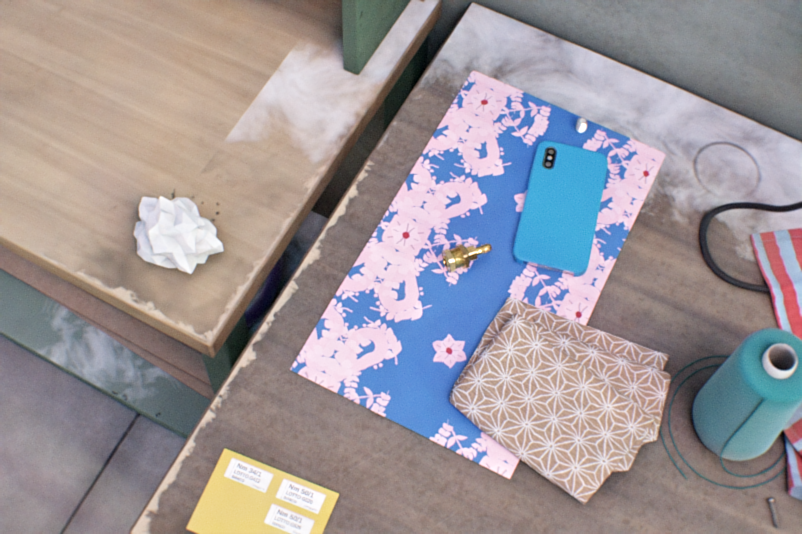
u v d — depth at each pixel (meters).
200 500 0.953
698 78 1.175
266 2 1.265
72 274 1.086
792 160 1.149
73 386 1.944
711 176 1.136
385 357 1.026
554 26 1.222
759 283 1.074
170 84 1.203
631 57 1.201
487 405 0.981
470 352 1.030
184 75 1.210
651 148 1.150
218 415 0.994
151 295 1.075
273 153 1.160
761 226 1.107
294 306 1.050
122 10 1.256
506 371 0.999
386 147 1.143
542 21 1.225
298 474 0.969
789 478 0.965
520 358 1.006
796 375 0.878
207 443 0.980
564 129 1.159
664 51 1.169
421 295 1.058
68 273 1.088
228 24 1.248
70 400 1.931
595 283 1.069
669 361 1.031
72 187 1.134
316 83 1.207
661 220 1.108
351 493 0.961
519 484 0.969
